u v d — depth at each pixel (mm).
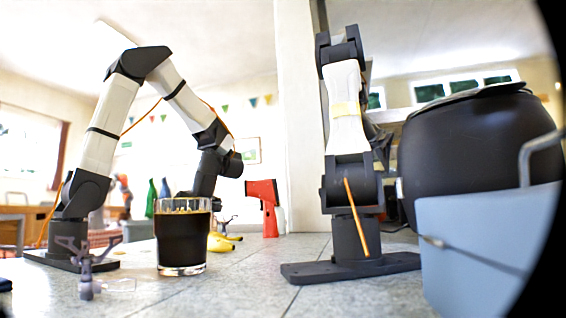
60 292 259
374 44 3576
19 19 2924
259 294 272
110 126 484
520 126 366
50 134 4807
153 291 283
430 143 455
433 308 198
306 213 814
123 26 3308
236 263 428
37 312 196
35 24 3066
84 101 5566
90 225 2756
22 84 4316
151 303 246
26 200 3973
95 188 429
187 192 635
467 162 397
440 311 177
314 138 857
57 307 216
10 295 221
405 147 519
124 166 5484
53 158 4663
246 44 3854
